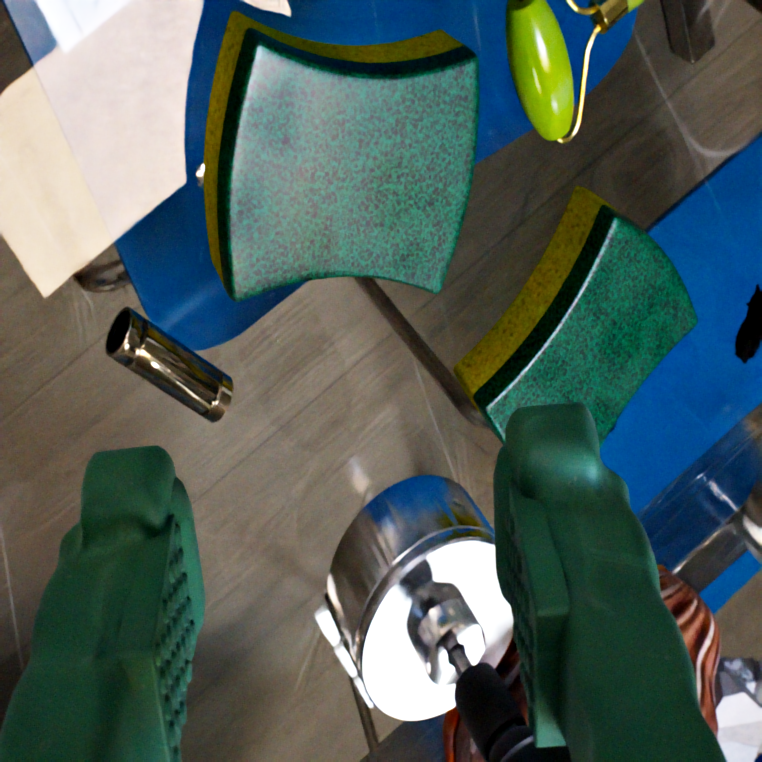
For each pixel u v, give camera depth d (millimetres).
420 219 350
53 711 143
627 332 413
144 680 150
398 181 340
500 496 177
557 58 355
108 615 156
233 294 331
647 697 137
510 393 399
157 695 151
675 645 143
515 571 172
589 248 394
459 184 351
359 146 329
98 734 140
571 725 148
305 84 313
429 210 350
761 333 482
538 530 163
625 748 129
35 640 157
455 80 334
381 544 410
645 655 142
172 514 175
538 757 349
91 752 138
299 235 332
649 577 156
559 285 402
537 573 155
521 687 457
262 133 313
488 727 376
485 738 376
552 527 163
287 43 317
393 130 332
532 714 158
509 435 176
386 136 332
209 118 330
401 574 398
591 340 406
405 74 326
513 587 170
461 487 442
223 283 338
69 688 146
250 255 328
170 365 346
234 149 312
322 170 327
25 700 145
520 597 160
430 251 357
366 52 338
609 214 389
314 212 331
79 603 160
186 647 173
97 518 168
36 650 155
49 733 140
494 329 417
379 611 400
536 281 412
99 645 152
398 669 417
